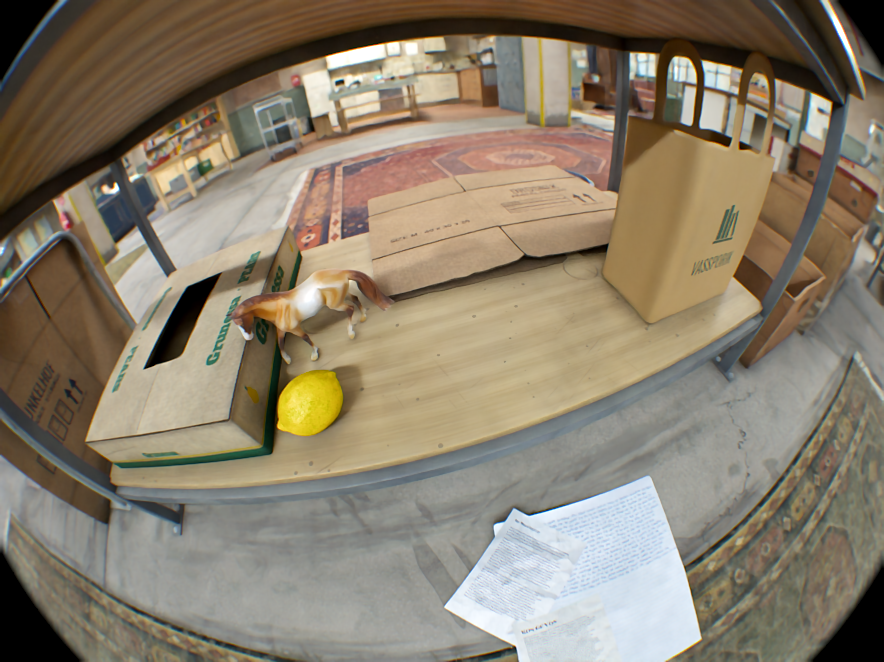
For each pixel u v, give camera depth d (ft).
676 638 0.617
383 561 1.285
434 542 1.358
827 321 1.760
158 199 18.473
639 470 1.460
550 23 1.507
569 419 1.163
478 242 2.012
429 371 1.366
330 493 1.067
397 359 1.437
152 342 1.282
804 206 1.442
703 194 0.872
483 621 0.991
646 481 1.392
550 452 1.672
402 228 2.355
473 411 1.193
